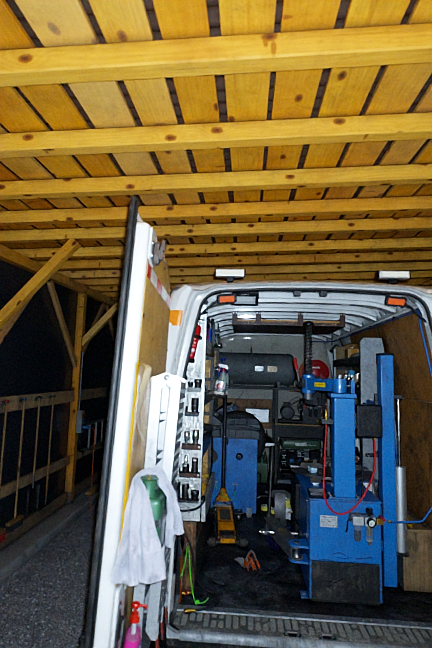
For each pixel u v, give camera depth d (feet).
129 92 6.292
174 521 5.453
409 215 11.670
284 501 10.586
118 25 5.047
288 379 17.637
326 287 7.854
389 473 8.558
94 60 5.290
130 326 4.890
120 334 4.813
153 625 5.363
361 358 11.361
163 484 5.178
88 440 20.253
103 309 22.661
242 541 10.761
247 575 9.309
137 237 5.054
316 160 8.454
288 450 17.448
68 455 18.781
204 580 9.027
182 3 4.746
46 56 5.344
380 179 8.636
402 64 5.747
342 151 8.371
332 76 5.977
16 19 5.005
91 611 4.374
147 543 4.629
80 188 9.097
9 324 13.730
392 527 8.434
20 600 11.326
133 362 4.834
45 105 6.591
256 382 17.913
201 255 15.793
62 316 17.653
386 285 7.677
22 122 7.047
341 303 10.330
